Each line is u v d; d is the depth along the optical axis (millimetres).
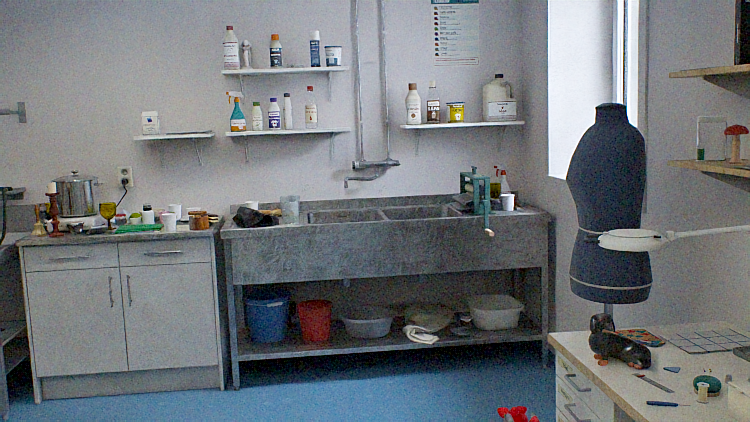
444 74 4514
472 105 4558
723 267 2477
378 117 4506
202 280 3941
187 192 4444
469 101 4553
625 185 2479
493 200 4174
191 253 3915
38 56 4251
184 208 4454
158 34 4306
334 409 3728
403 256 4006
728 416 1729
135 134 4367
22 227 4354
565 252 3976
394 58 4469
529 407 3663
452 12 4467
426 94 4519
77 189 3989
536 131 4359
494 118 4392
